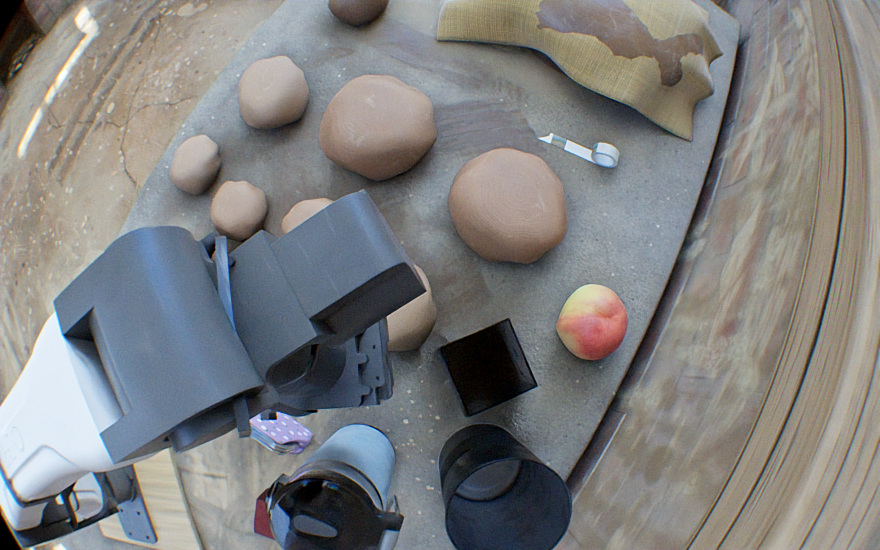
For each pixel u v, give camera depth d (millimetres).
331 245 188
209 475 510
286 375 227
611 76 543
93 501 308
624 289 580
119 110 1378
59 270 1267
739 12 794
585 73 546
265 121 536
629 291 581
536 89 615
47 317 1236
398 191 581
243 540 499
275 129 585
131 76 1403
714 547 53
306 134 586
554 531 356
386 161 524
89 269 128
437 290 565
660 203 602
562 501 366
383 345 318
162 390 125
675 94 587
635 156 610
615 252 587
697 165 616
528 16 542
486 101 607
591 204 594
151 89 1397
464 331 561
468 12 572
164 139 1370
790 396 57
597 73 544
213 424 138
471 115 602
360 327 219
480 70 615
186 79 1409
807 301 64
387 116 506
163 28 1444
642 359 593
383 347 318
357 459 364
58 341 121
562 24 527
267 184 573
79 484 283
